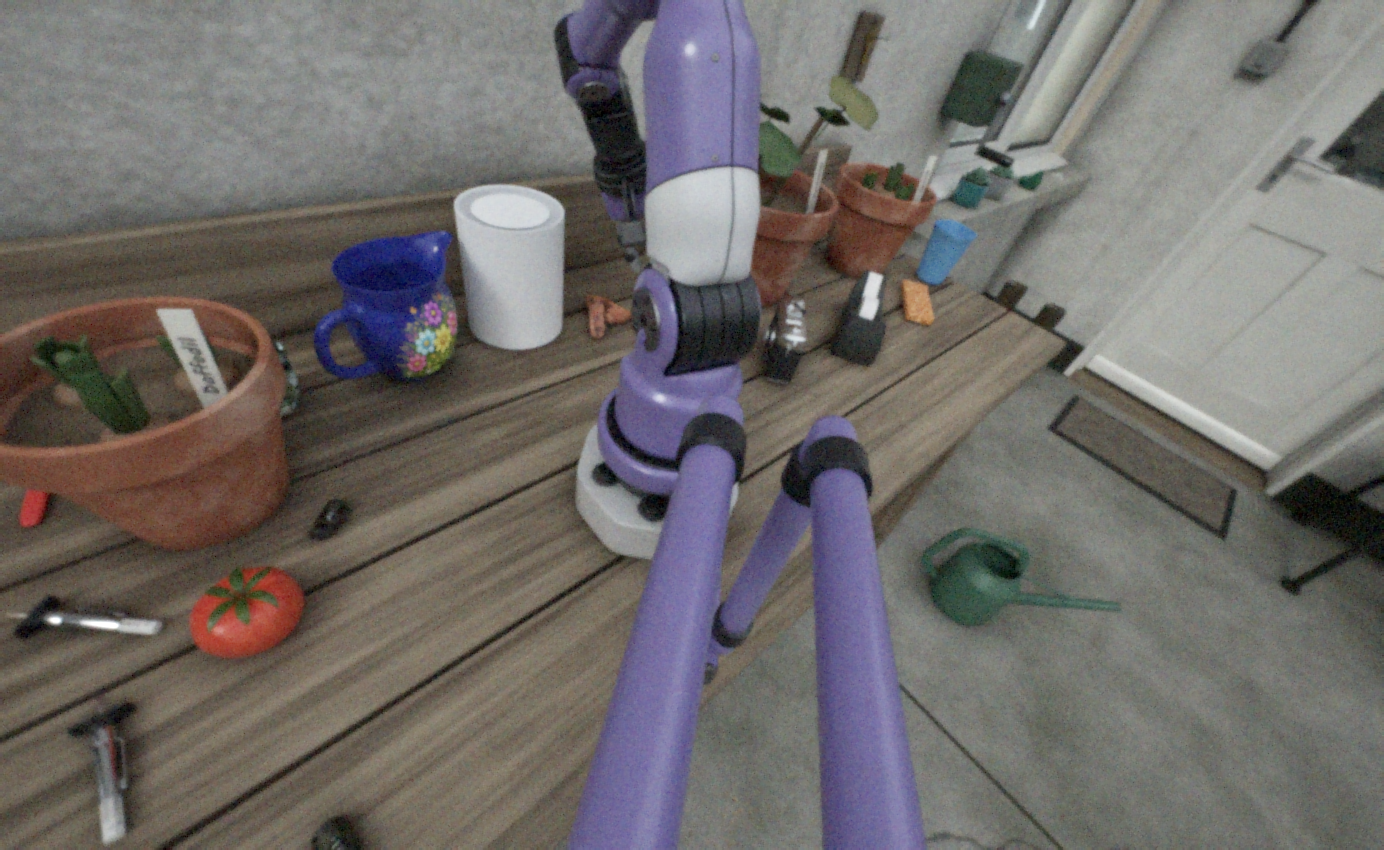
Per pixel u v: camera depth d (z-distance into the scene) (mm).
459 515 456
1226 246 2090
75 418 331
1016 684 1351
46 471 286
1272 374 2133
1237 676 1494
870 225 845
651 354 354
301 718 334
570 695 371
